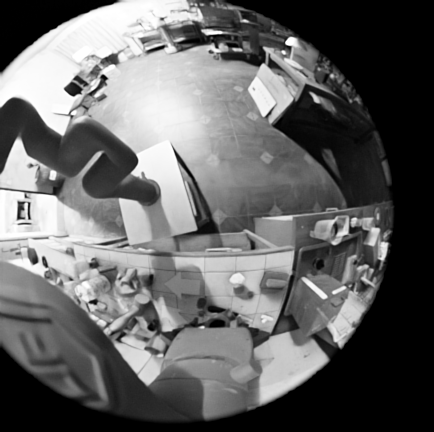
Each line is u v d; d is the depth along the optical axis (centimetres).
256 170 112.4
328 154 76.4
